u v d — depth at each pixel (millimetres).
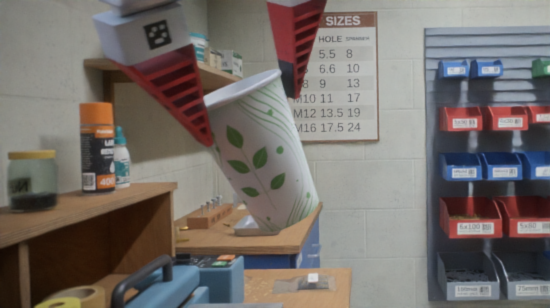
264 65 2055
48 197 814
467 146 2037
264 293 1052
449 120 1828
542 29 2014
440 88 2028
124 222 1205
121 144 1118
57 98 1038
